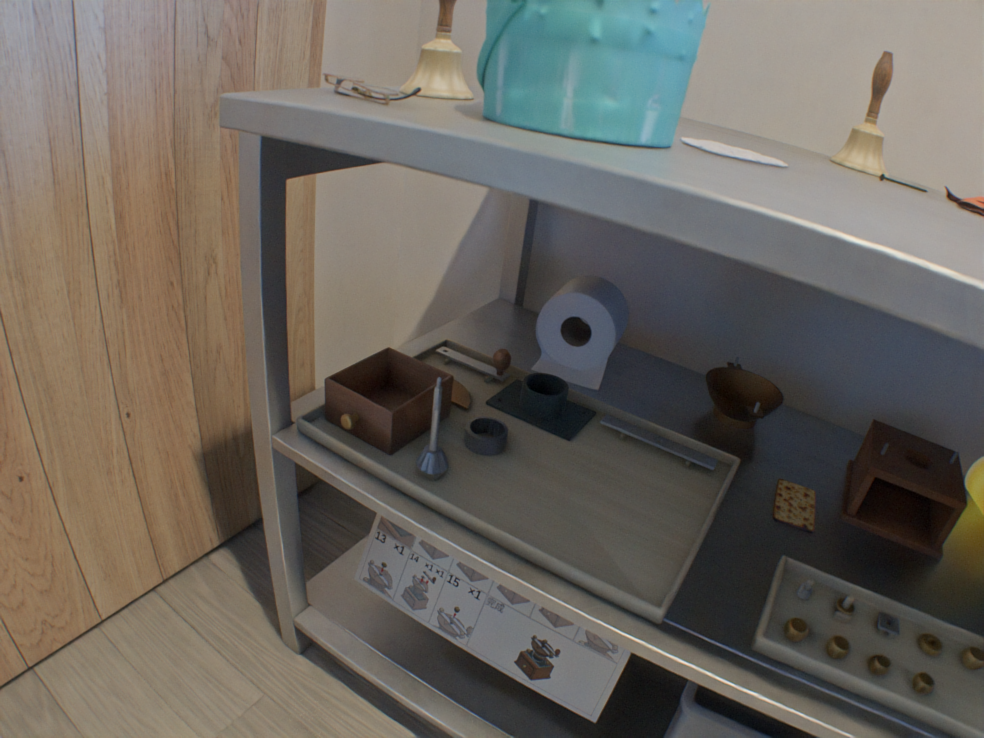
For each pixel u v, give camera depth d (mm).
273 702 818
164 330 827
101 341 739
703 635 521
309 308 1083
